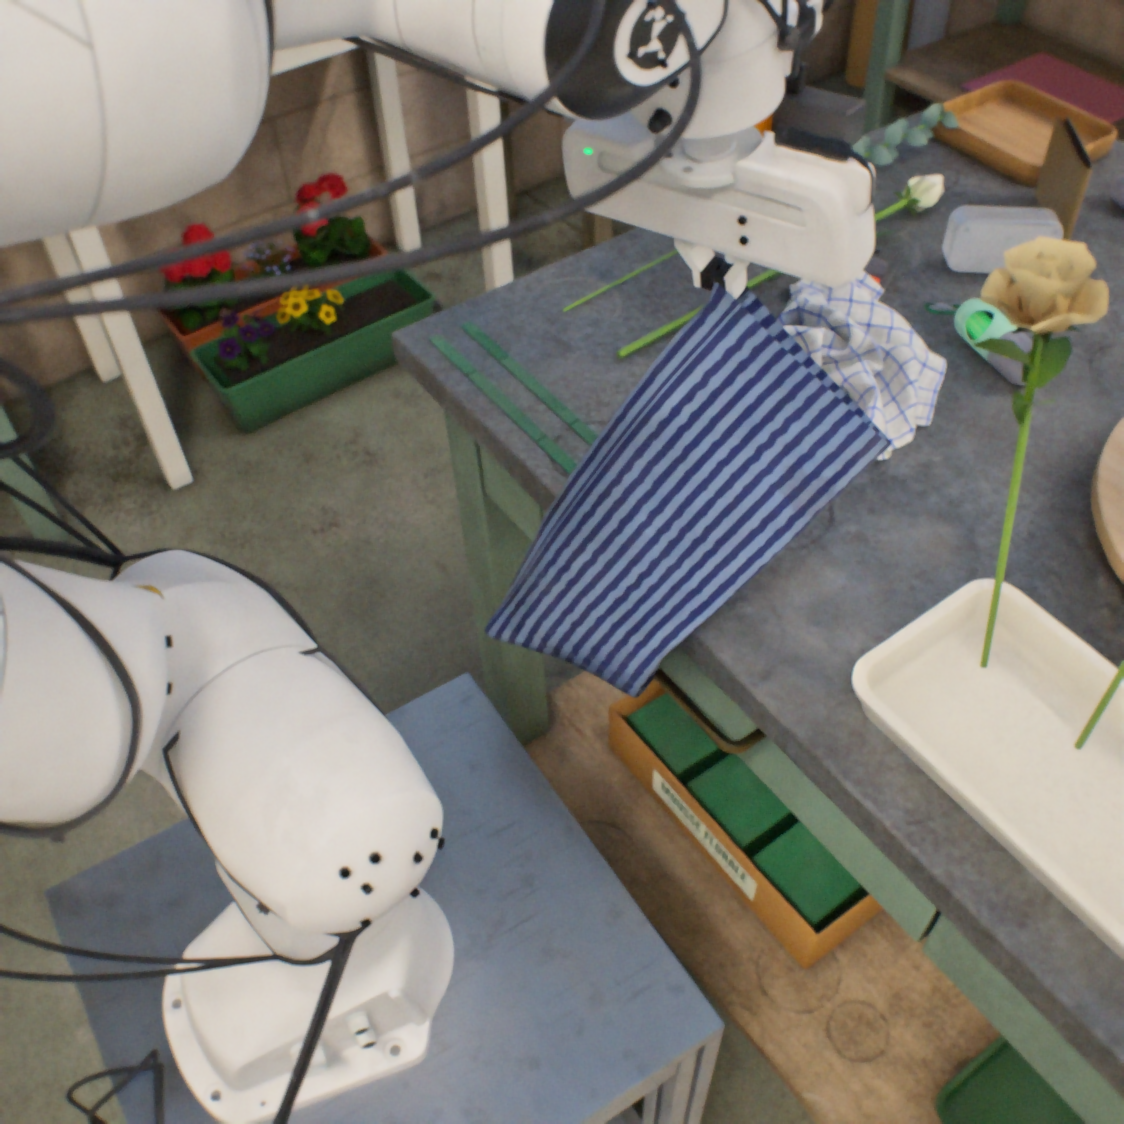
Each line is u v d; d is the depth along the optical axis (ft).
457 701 3.288
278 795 1.678
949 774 2.257
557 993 2.703
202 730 1.766
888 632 2.646
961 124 4.268
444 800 3.071
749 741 2.822
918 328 3.421
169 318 8.022
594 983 2.717
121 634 1.515
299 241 7.959
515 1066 2.588
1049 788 2.341
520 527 3.656
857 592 2.731
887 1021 4.177
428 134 8.679
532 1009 2.678
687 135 1.928
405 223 8.791
